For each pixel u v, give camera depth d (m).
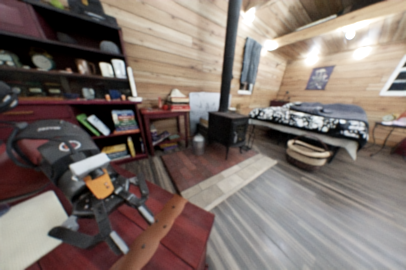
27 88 0.955
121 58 1.092
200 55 1.729
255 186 1.071
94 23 0.881
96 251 0.234
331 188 1.094
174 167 1.267
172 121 1.854
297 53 2.734
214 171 1.235
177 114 1.481
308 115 1.680
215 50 1.845
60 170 0.180
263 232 0.710
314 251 0.633
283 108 2.629
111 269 0.211
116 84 1.277
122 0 1.089
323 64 2.713
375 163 1.587
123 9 1.113
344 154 1.809
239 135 1.409
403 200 0.999
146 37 1.289
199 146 1.480
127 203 0.208
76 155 0.150
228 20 1.162
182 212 0.319
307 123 1.576
